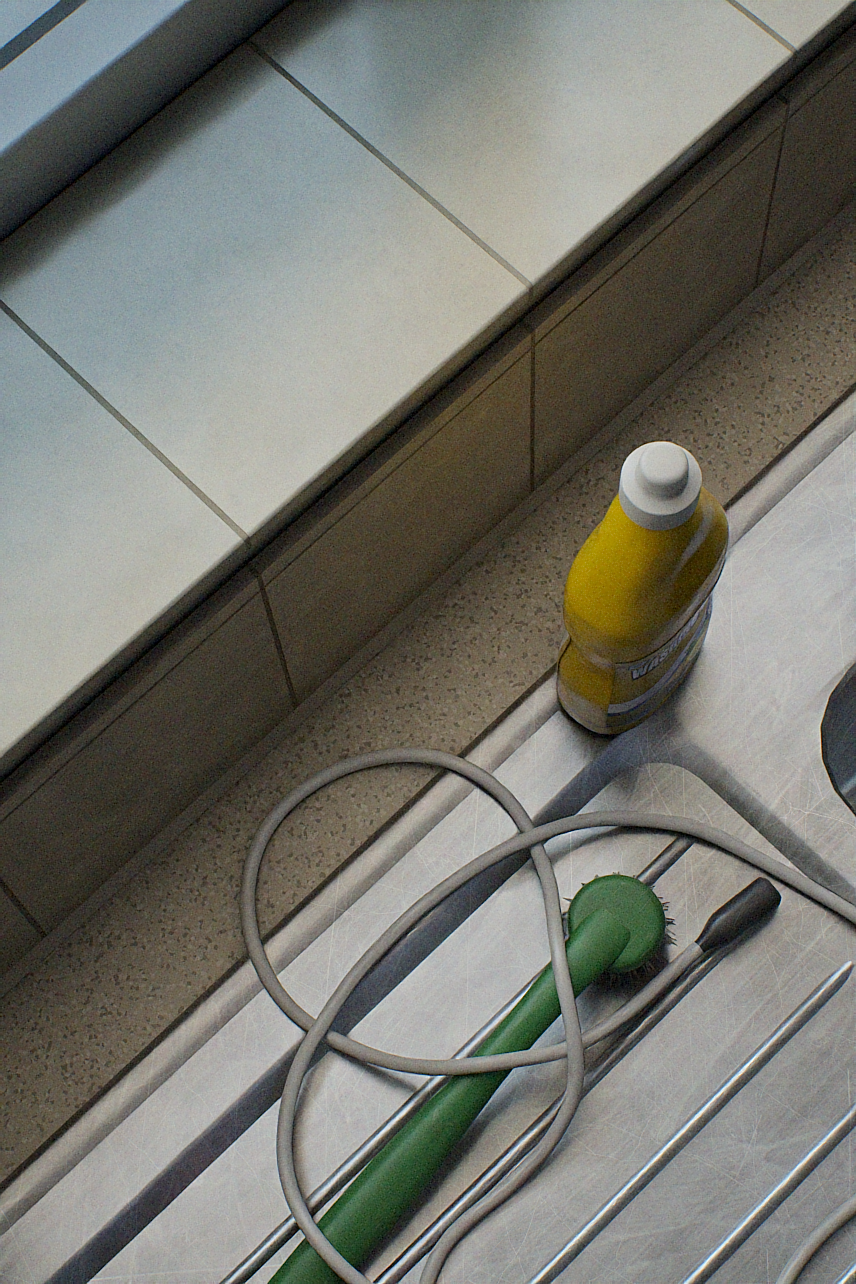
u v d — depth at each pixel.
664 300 1.048
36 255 0.936
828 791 1.051
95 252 0.935
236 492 0.896
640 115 0.947
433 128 0.949
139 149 0.951
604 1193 1.000
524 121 0.948
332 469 0.903
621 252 0.966
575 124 0.947
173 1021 1.029
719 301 1.108
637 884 1.007
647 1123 1.009
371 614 1.056
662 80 0.952
